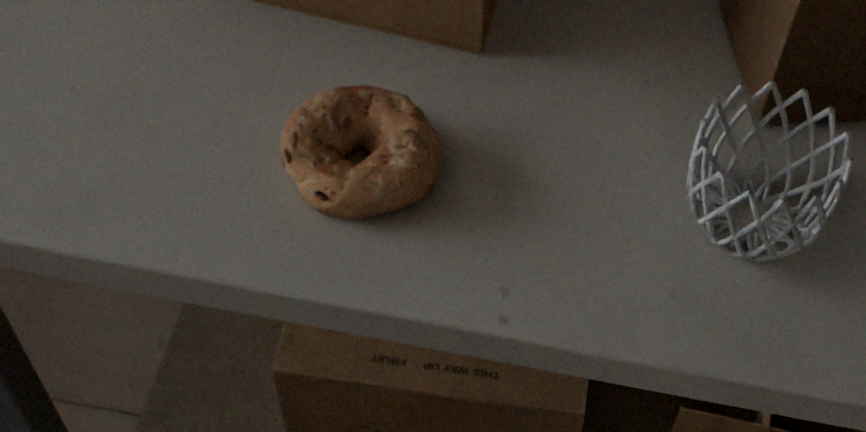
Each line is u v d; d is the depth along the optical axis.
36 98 0.734
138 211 0.707
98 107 0.737
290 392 1.243
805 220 0.768
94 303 1.602
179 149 0.732
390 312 0.700
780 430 1.306
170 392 1.316
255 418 1.316
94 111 0.735
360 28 0.797
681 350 0.717
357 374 1.220
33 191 0.703
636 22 0.837
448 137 0.766
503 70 0.799
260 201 0.723
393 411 1.261
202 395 1.320
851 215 0.784
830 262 0.764
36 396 0.956
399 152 0.720
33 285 1.601
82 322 1.586
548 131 0.780
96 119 0.733
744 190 0.776
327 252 0.713
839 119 0.816
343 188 0.706
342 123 0.726
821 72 0.772
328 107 0.724
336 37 0.791
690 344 0.720
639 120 0.796
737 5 0.816
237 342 1.356
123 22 0.771
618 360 0.710
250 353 1.352
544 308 0.717
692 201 0.734
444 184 0.748
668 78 0.817
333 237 0.718
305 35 0.788
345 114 0.728
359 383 1.217
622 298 0.728
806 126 0.751
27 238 0.688
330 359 1.224
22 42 0.752
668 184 0.774
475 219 0.739
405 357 1.237
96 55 0.755
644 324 0.722
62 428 1.017
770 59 0.766
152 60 0.760
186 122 0.742
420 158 0.717
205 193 0.720
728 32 0.839
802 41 0.744
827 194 0.758
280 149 0.742
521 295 0.719
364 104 0.733
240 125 0.747
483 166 0.759
